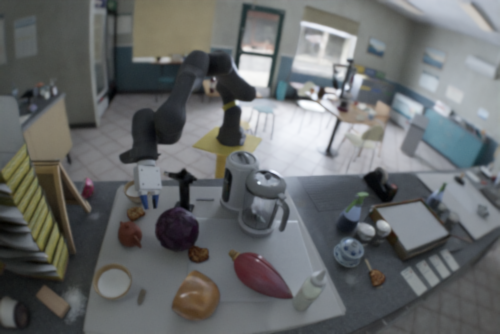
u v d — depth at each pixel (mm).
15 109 376
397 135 4982
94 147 2758
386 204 1055
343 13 4602
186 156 2886
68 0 2035
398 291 704
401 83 5961
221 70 935
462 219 1088
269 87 5376
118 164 2541
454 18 2991
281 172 2888
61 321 454
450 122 4118
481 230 1009
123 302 565
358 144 2870
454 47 3954
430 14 3620
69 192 718
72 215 790
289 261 791
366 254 855
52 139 1837
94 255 676
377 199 1185
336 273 770
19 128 397
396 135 4964
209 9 4047
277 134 3800
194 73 782
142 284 630
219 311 606
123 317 526
